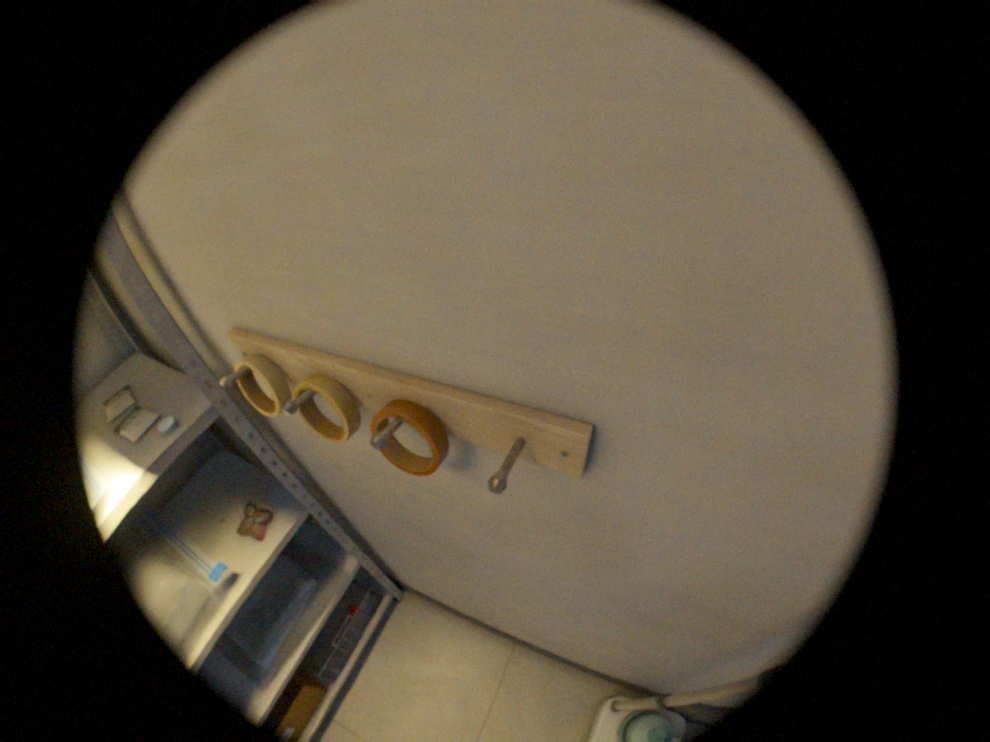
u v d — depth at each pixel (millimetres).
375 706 1245
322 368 433
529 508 491
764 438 252
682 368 245
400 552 1065
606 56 147
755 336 207
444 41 168
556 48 153
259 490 939
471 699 1251
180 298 526
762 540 332
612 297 232
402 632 1446
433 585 1232
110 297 706
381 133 218
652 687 1099
